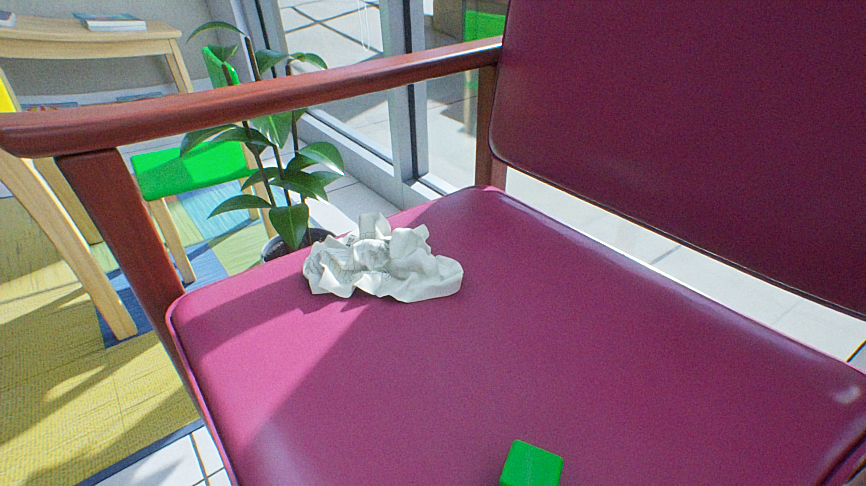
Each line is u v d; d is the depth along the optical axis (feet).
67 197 4.442
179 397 3.187
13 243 4.774
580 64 1.813
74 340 3.663
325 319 1.589
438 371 1.399
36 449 2.963
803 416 1.275
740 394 1.314
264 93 1.618
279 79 1.730
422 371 1.401
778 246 1.444
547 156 2.038
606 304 1.619
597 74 1.768
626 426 1.233
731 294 3.939
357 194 5.548
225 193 5.586
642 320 1.552
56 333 3.734
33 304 4.024
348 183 5.789
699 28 1.476
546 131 2.005
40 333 3.744
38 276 4.333
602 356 1.436
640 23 1.607
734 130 1.458
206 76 8.116
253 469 1.176
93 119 1.390
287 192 3.239
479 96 2.372
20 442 3.013
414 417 1.270
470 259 1.862
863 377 1.403
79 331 3.740
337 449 1.194
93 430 3.023
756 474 1.148
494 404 1.302
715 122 1.493
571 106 1.882
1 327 3.822
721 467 1.151
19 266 4.463
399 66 1.887
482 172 2.580
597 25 1.726
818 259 1.383
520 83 2.058
